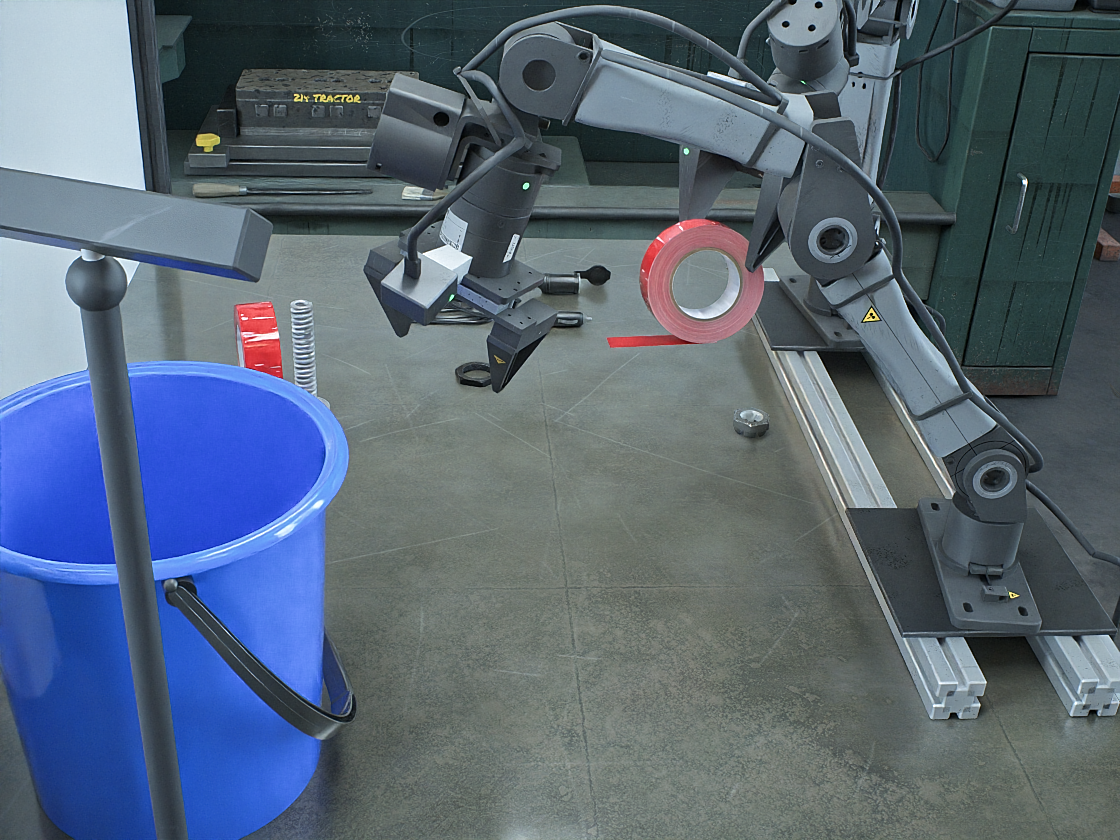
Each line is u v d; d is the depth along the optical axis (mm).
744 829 989
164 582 790
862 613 1221
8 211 604
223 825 942
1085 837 994
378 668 1126
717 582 1253
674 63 3431
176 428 1028
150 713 744
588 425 1496
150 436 1027
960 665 1101
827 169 992
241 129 3004
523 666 1137
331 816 982
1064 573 1209
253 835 962
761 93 970
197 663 855
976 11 2771
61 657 841
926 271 3016
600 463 1427
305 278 1804
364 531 1299
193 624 803
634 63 930
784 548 1305
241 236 577
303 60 3354
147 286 1760
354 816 983
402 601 1207
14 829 955
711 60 3435
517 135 995
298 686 941
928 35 3112
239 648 817
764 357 1661
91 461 1014
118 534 685
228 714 892
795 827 992
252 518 1052
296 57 3349
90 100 1561
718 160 1240
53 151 1415
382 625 1176
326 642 1064
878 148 1534
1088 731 1096
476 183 1015
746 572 1268
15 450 959
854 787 1031
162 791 773
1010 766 1057
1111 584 2520
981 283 2986
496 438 1462
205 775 909
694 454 1452
